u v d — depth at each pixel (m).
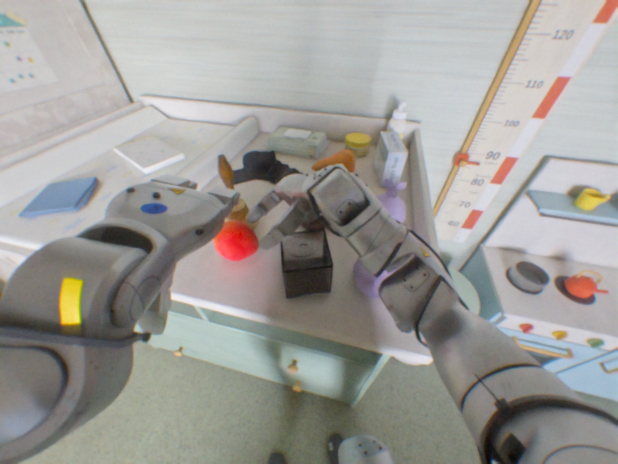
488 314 0.863
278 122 0.819
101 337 0.121
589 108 0.631
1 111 0.613
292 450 0.918
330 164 0.634
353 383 0.754
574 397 0.133
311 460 0.898
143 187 0.210
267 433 0.952
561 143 0.700
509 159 0.751
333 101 0.771
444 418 0.992
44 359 0.107
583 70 0.585
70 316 0.113
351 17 0.620
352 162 0.620
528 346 0.823
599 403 1.035
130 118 0.798
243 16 0.673
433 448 0.926
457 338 0.184
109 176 0.607
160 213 0.183
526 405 0.130
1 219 0.489
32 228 0.471
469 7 0.558
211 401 1.025
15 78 0.625
